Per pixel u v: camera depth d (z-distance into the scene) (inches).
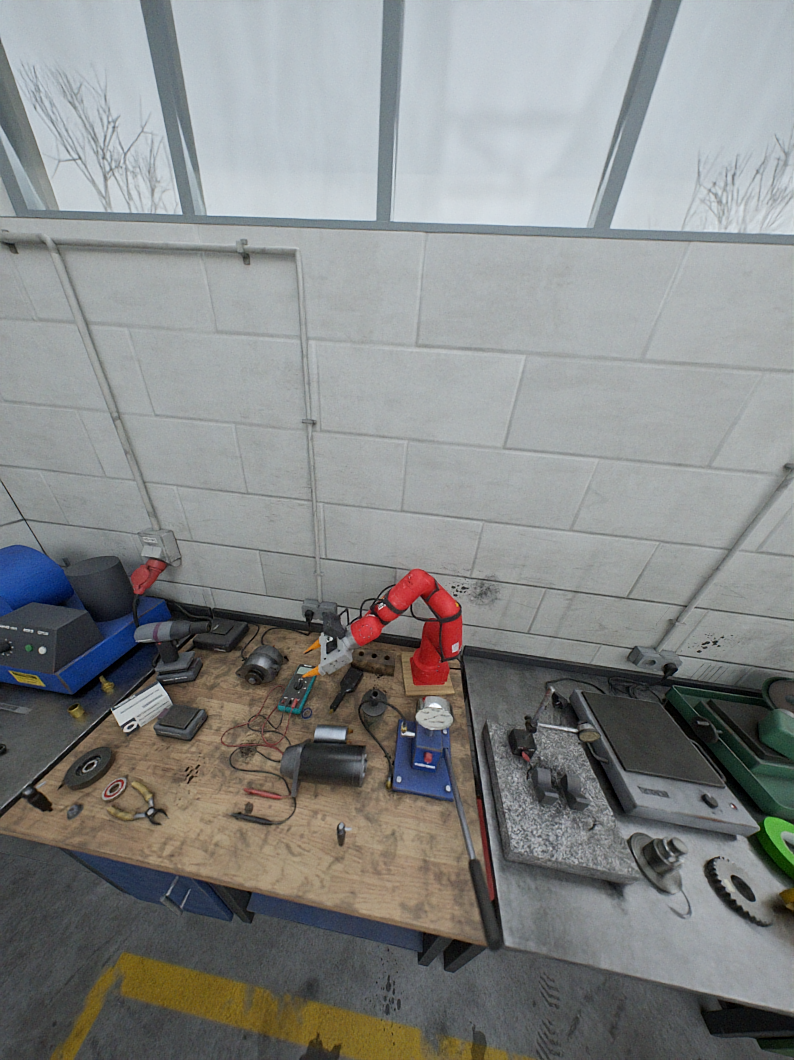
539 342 26.91
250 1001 35.06
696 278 23.58
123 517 43.32
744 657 40.83
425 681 40.44
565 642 43.78
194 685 38.20
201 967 36.88
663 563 35.70
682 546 34.38
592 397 28.42
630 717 35.59
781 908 23.98
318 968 37.49
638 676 44.10
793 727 31.08
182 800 27.27
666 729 34.51
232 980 36.23
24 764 28.84
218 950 38.12
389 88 22.76
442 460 33.21
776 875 25.81
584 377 27.73
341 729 31.56
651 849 25.30
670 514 32.80
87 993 34.69
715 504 31.67
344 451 34.18
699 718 36.10
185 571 47.03
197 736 32.50
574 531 35.38
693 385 26.94
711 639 40.11
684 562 35.29
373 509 37.44
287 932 39.85
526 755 30.29
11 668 33.75
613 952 21.27
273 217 27.14
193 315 29.51
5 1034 32.14
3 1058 31.00
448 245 24.57
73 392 35.05
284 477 36.79
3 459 41.11
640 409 28.38
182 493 39.94
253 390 32.23
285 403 32.45
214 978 36.25
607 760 31.82
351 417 32.25
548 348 27.03
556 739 33.12
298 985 36.28
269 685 39.09
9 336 32.87
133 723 32.05
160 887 32.24
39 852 40.82
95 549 47.30
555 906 23.09
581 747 32.51
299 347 29.64
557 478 32.51
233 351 30.61
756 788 30.49
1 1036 32.03
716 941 22.12
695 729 36.41
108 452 38.38
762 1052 34.70
